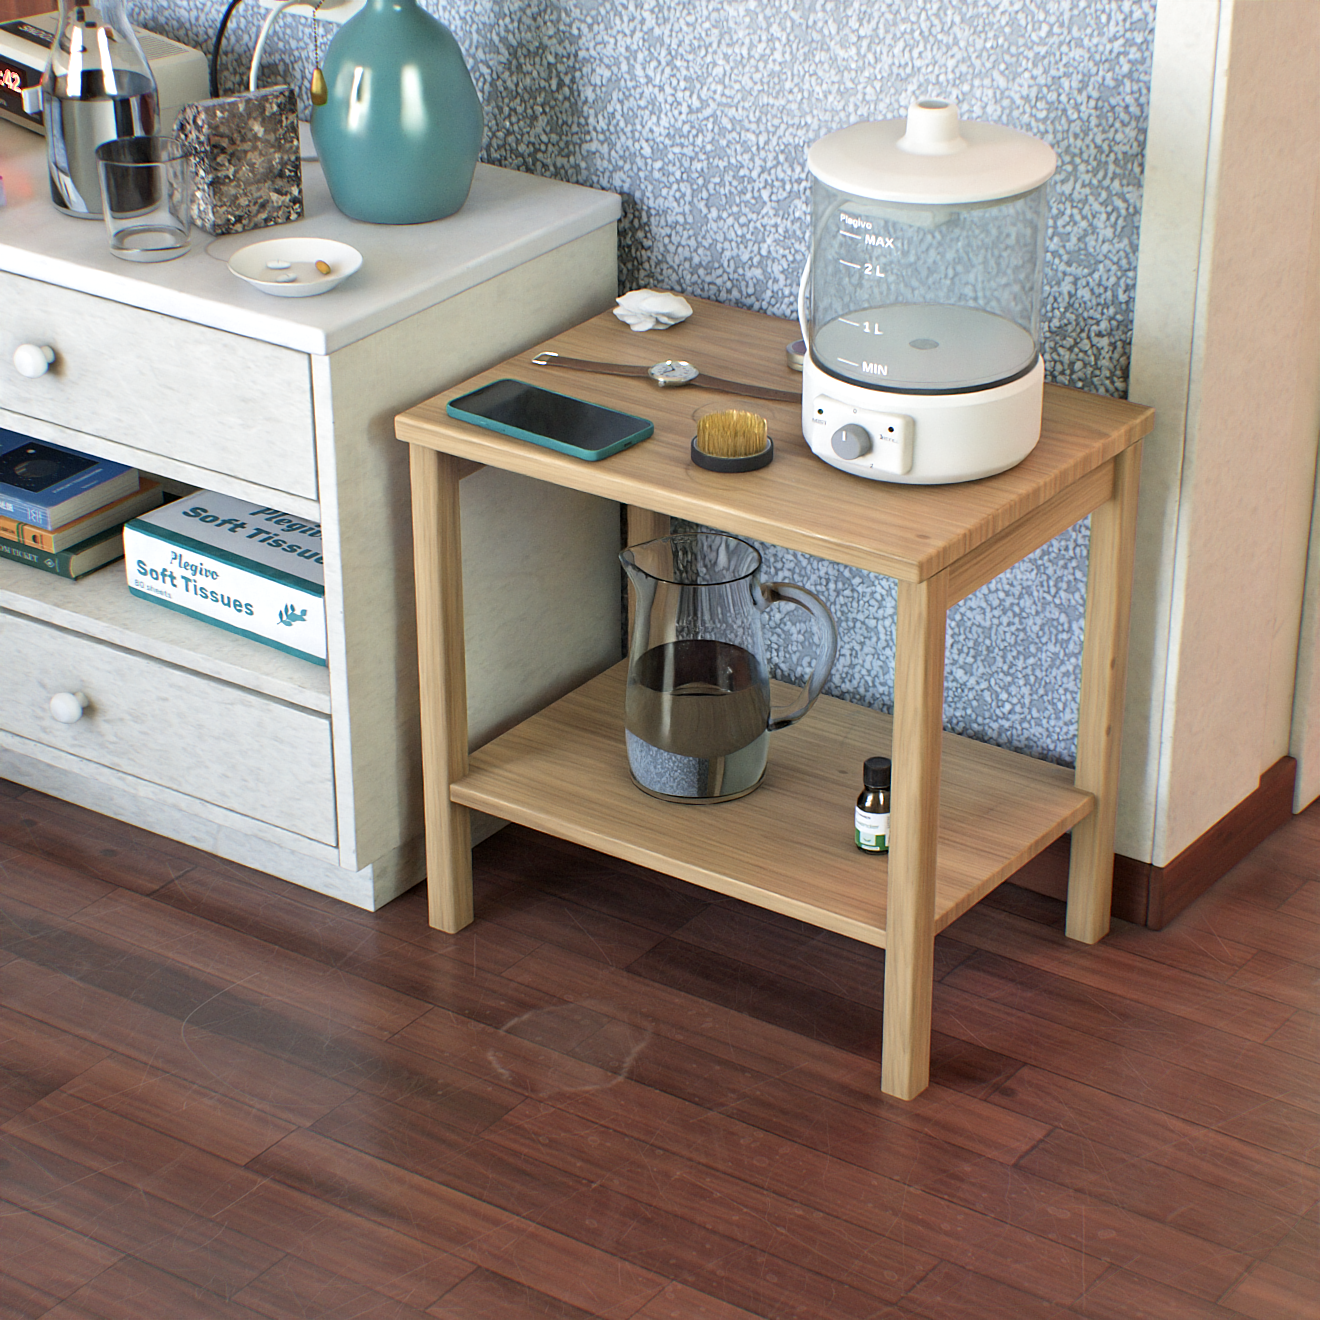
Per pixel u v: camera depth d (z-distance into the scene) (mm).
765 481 2631
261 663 2932
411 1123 2727
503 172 3019
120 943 2965
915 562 2510
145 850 3103
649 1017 2859
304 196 2965
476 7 2998
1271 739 3092
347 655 2848
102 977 2918
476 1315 2515
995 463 2616
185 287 2777
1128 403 2761
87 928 2987
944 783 2905
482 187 2985
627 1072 2788
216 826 3078
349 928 2984
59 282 2838
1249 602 2932
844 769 2927
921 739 2594
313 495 2791
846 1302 2527
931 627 2553
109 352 2857
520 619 3039
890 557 2520
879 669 3044
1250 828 3073
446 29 2874
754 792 2892
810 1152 2691
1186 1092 2763
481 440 2703
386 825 2963
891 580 2996
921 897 2666
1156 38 2630
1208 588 2854
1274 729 3091
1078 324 2784
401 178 2866
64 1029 2849
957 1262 2569
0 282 2896
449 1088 2770
